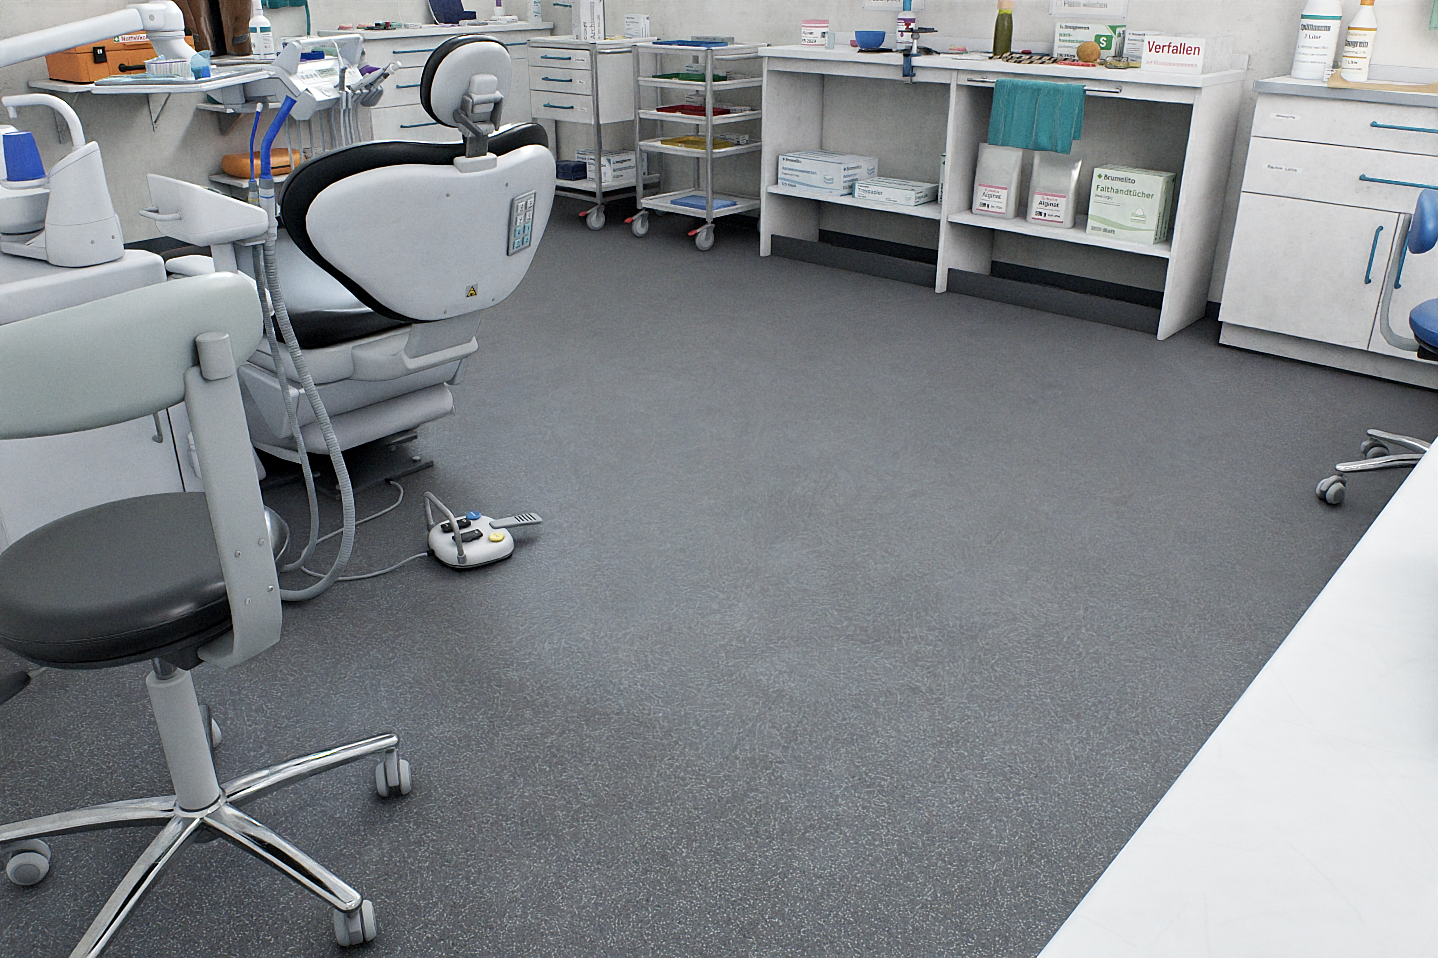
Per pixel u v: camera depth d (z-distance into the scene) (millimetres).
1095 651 2080
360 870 1575
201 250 2713
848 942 1459
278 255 2753
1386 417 3158
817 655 2072
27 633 1206
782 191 4714
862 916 1500
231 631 1345
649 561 2399
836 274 4599
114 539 1388
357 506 2642
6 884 1539
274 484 2733
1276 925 384
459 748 1826
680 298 4271
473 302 2291
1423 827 426
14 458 2051
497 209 2212
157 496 1489
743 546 2460
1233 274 3587
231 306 1168
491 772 1771
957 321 3998
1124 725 1876
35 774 1755
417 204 2079
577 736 1855
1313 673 522
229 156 5038
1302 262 3434
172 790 1726
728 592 2280
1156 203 3732
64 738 1840
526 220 2293
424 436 3033
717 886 1551
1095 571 2354
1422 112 3090
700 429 3074
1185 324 3933
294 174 2022
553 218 5623
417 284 2176
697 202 5061
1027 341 3788
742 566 2378
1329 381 3433
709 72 4660
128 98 4767
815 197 4609
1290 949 374
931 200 4461
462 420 3138
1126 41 3841
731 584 2310
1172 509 2621
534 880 1560
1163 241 3840
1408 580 601
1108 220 3871
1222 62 3621
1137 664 2040
